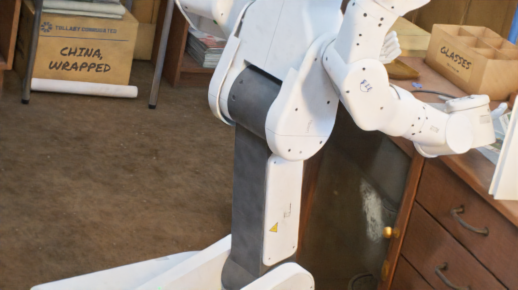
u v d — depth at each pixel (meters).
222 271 2.732
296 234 2.666
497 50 3.117
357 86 2.305
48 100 4.607
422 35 3.562
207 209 4.038
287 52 2.432
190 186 4.172
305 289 2.696
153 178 4.171
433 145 2.494
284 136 2.427
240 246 2.675
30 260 3.514
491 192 2.529
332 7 2.451
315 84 2.426
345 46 2.309
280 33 2.445
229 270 2.715
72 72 4.747
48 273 3.469
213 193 4.158
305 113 2.441
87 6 4.690
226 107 2.541
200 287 2.710
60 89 4.670
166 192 4.093
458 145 2.488
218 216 4.008
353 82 2.298
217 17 2.542
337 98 2.488
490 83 3.054
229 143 4.577
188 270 2.669
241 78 2.512
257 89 2.478
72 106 4.601
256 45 2.490
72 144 4.292
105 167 4.175
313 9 2.415
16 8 4.220
